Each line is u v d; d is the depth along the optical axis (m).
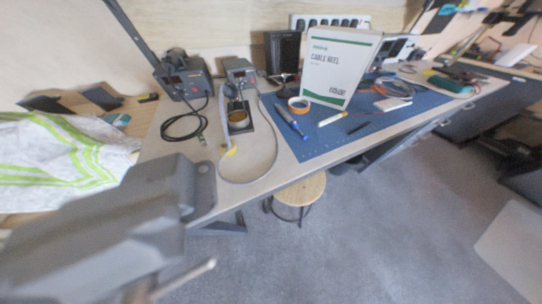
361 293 0.732
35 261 0.095
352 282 0.760
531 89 1.033
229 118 0.343
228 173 0.269
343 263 0.815
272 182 0.258
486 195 1.141
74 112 0.455
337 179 1.208
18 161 0.284
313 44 0.345
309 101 0.436
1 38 0.350
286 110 0.431
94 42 0.418
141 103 0.523
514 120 1.236
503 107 1.165
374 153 1.059
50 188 0.292
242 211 1.002
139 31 0.418
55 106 0.417
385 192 1.135
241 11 0.485
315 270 0.790
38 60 0.398
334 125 0.384
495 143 1.268
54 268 0.093
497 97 1.176
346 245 0.877
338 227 0.947
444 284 0.764
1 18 0.331
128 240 0.106
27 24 0.351
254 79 0.499
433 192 1.147
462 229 0.959
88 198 0.125
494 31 1.298
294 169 0.280
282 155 0.305
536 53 1.158
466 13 1.035
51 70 0.422
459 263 0.830
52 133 0.298
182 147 0.313
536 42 1.145
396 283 0.762
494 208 1.068
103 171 0.349
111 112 0.479
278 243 0.874
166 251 0.135
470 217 1.016
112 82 0.501
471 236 0.931
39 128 0.293
